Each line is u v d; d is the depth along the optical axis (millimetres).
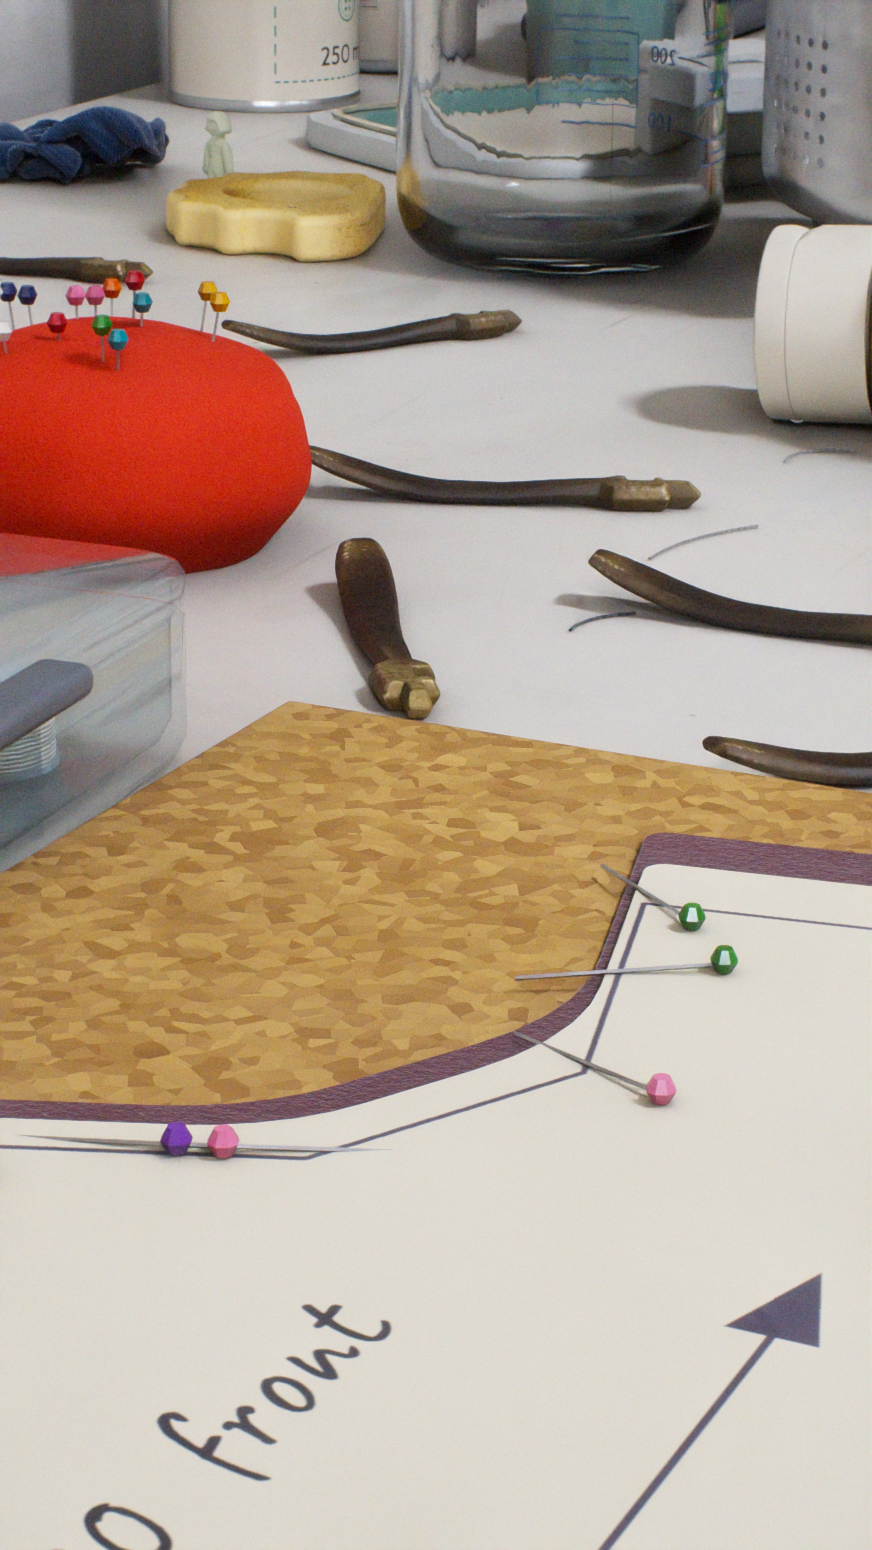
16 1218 349
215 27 1148
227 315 841
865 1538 294
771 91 843
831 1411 314
